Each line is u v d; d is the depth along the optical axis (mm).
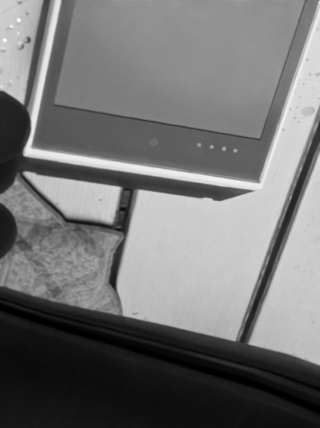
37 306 78
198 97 300
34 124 292
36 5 345
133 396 69
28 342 73
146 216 418
